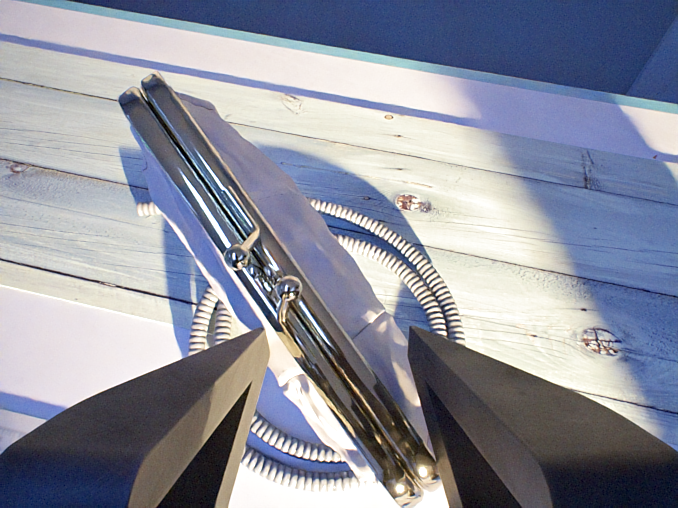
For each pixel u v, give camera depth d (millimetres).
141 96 131
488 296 453
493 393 92
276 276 111
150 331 434
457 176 522
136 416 83
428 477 120
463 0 1101
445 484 114
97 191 505
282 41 631
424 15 1149
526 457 73
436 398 123
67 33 631
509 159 535
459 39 1177
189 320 437
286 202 151
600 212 502
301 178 518
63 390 407
